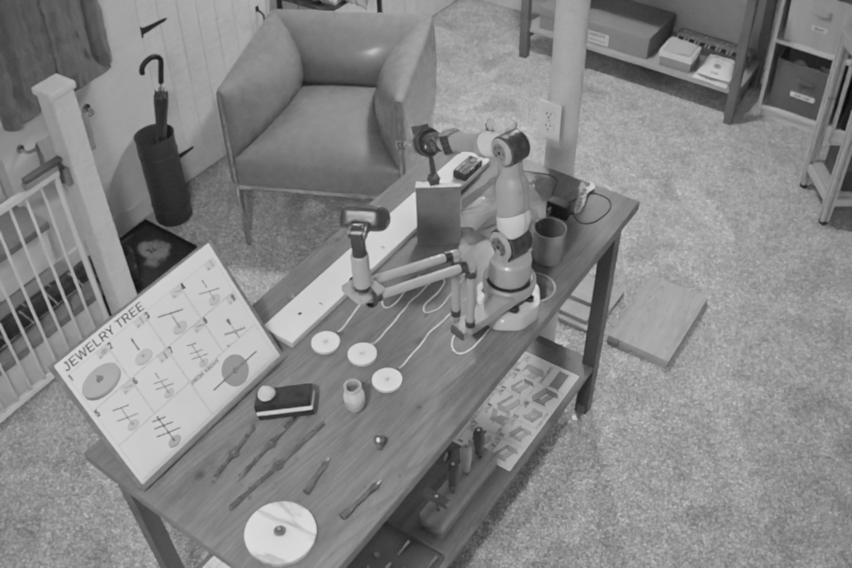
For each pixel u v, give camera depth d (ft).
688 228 11.743
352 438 5.775
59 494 8.679
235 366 6.019
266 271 11.216
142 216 12.043
